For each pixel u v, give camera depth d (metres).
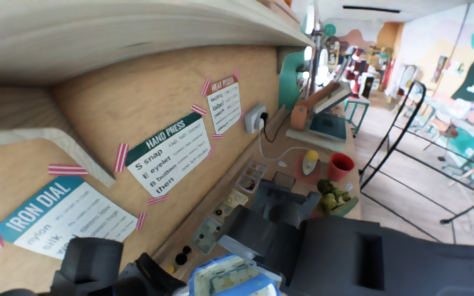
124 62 0.152
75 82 0.104
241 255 0.114
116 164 0.176
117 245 0.109
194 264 0.286
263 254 0.098
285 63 0.849
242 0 0.068
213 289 0.228
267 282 0.121
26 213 0.059
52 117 0.067
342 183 0.454
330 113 0.772
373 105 2.991
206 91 0.320
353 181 0.450
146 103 0.204
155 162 0.245
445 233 0.467
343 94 0.449
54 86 0.083
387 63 3.597
